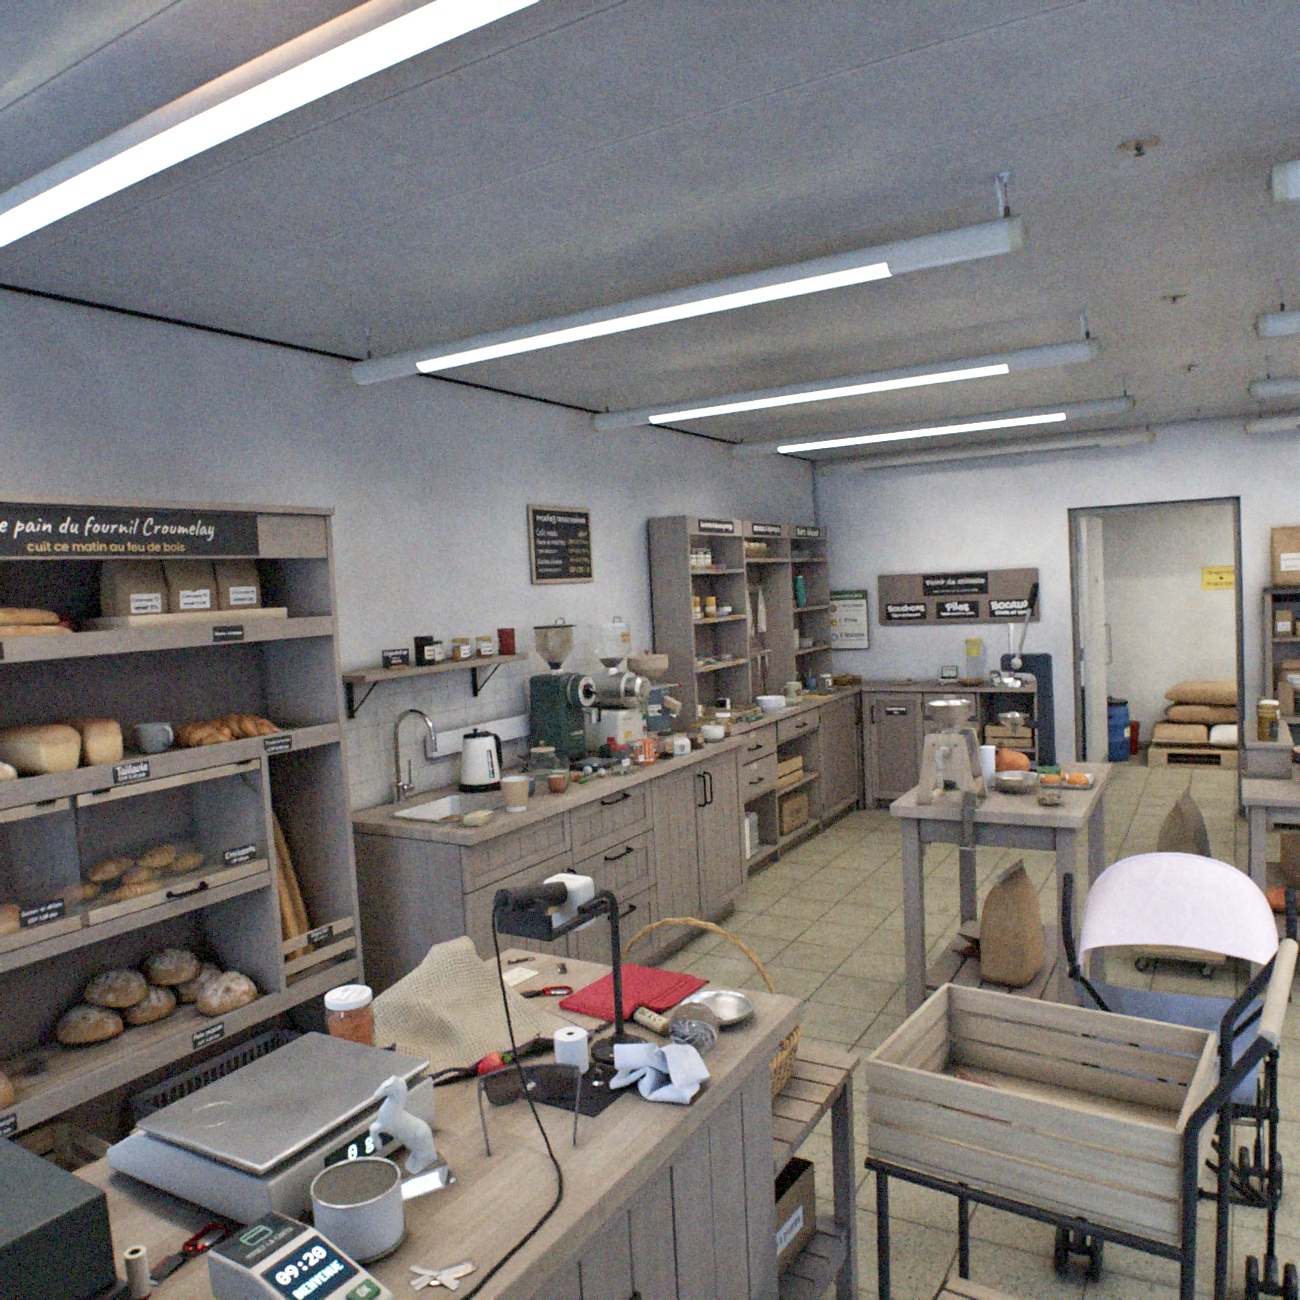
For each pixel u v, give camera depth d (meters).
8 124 1.726
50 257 2.402
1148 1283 2.217
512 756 4.429
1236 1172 2.107
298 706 3.187
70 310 2.750
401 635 3.858
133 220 2.215
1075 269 2.970
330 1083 1.319
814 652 7.203
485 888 3.320
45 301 2.689
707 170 2.143
